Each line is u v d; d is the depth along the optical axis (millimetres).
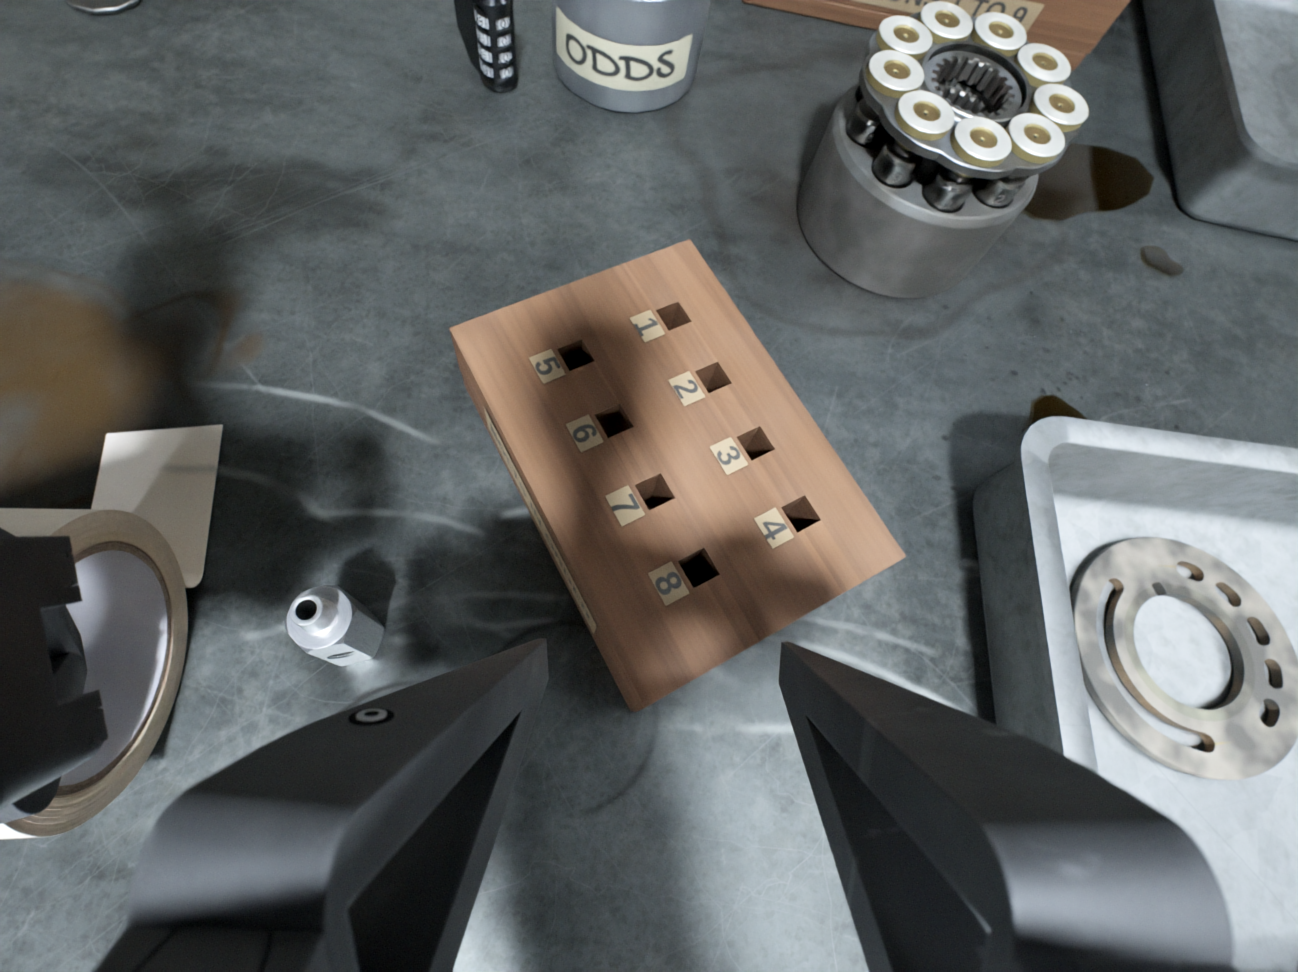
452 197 324
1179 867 62
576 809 230
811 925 225
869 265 314
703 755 241
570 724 241
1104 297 346
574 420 239
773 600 222
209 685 232
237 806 69
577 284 261
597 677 248
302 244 304
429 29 366
